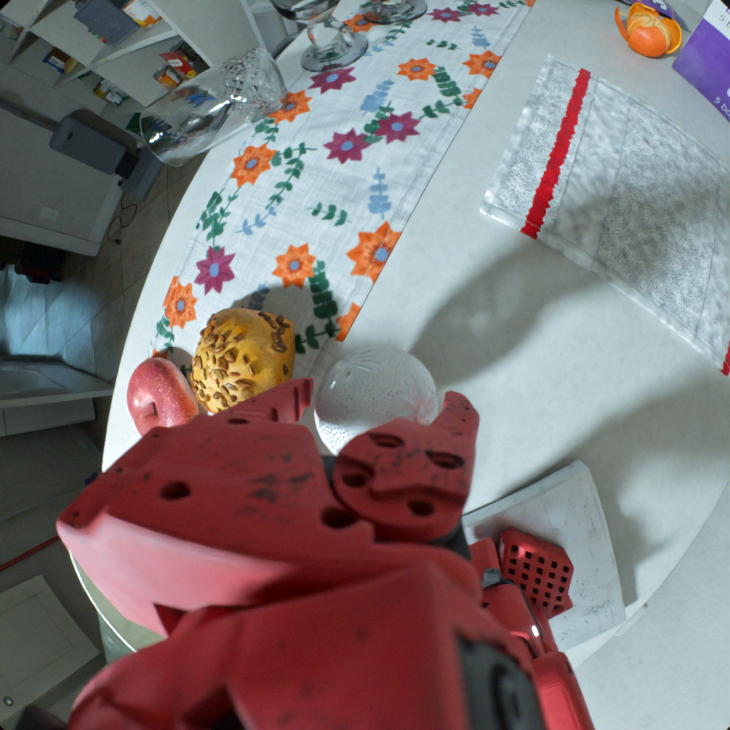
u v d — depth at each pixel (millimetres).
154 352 256
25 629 367
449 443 51
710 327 140
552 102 161
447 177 190
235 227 230
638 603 156
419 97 189
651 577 155
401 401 102
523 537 159
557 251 173
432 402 122
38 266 1414
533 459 183
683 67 104
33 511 861
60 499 1045
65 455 1300
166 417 219
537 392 182
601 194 159
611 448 169
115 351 1432
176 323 248
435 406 126
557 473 173
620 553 164
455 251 191
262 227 223
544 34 155
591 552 155
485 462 191
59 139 765
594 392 172
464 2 168
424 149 191
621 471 167
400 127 194
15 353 2025
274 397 95
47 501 905
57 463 1208
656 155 141
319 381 215
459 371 194
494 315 187
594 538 155
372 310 206
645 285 155
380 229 201
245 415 80
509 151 174
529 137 169
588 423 173
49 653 368
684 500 150
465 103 181
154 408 259
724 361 136
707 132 120
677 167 136
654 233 150
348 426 93
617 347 167
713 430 143
